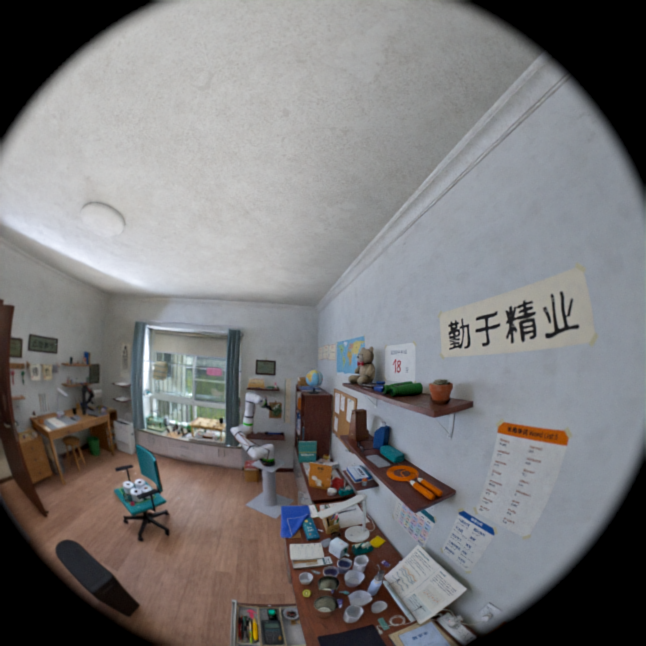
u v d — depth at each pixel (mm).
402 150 570
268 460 1899
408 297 1007
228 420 2622
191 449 2474
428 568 304
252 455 1783
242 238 1306
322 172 751
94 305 2151
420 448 755
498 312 477
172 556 632
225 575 630
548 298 293
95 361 2175
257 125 495
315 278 2035
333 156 656
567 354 225
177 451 2411
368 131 512
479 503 347
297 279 2075
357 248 1416
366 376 1206
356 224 1132
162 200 811
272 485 1843
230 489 2007
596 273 129
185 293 2541
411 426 859
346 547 626
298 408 2698
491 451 401
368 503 1056
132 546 501
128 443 2025
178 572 483
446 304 731
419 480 595
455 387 639
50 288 1136
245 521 1432
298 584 399
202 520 1272
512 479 278
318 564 548
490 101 199
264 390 2699
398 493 554
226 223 1120
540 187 237
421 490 520
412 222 935
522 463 271
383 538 715
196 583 442
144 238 1134
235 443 2536
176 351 3111
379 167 686
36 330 913
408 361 969
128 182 598
